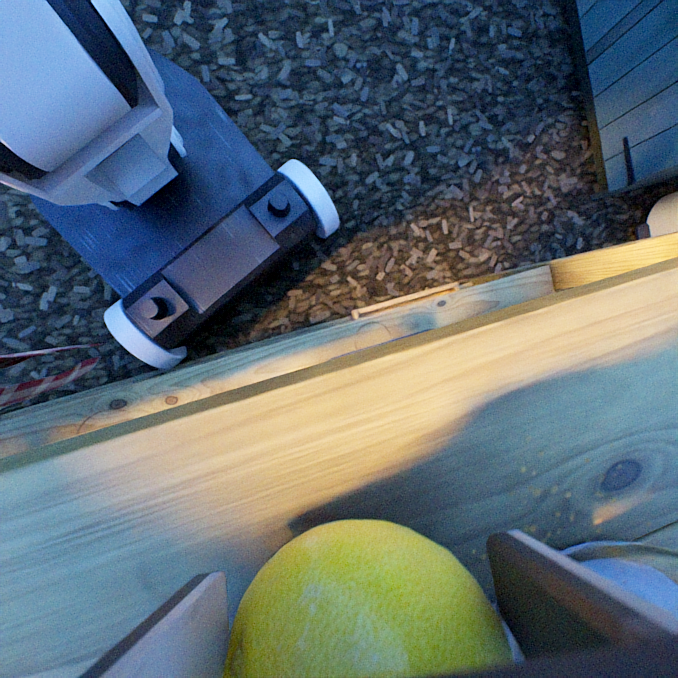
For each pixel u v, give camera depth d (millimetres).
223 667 73
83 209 670
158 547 96
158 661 52
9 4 203
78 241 673
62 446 101
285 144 883
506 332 108
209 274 699
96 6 241
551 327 110
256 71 856
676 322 118
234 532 99
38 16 215
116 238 684
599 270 544
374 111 913
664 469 123
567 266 602
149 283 678
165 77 674
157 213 693
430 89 931
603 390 116
